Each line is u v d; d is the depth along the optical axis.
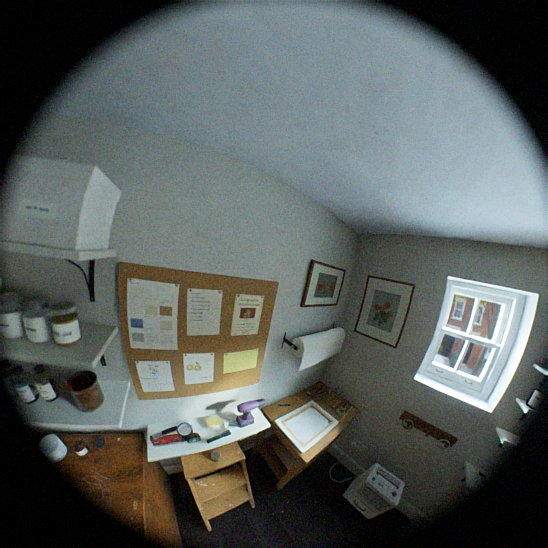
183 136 0.358
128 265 0.369
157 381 0.457
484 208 0.243
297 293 0.884
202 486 0.348
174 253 0.478
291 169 0.566
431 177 0.300
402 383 0.712
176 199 0.439
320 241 0.928
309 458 0.483
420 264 0.771
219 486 0.380
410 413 0.575
